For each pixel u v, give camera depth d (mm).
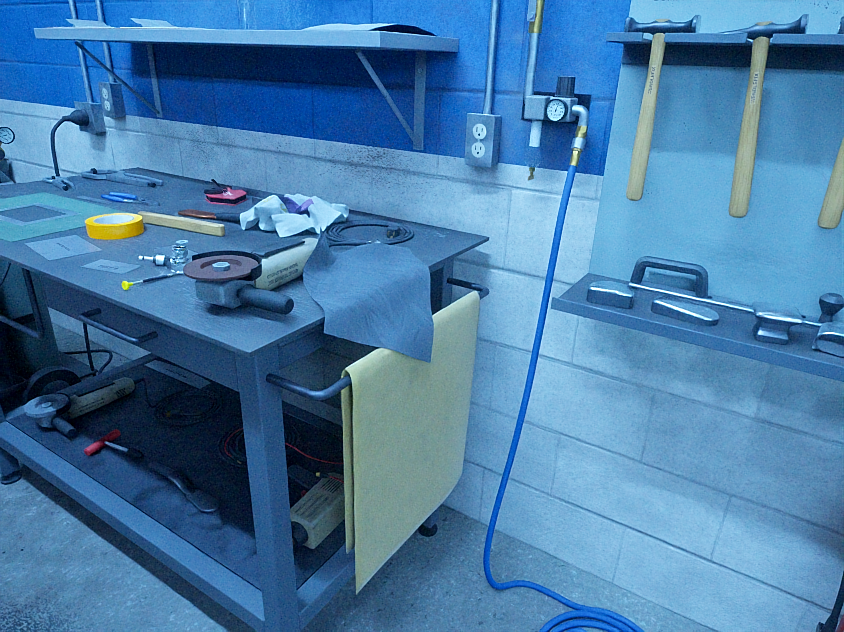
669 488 1393
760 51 940
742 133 991
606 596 1541
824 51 955
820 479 1201
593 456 1478
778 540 1290
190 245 1258
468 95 1342
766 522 1292
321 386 1968
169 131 1962
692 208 1145
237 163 1833
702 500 1357
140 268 1115
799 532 1260
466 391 1344
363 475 1046
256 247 1258
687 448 1335
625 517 1486
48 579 1532
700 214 1141
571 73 1204
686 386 1289
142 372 2097
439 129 1411
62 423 1721
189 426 1805
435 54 1353
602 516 1523
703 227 1146
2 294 2086
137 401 1923
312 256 1091
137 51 1916
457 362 1258
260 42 1239
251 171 1811
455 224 1474
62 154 2375
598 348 1373
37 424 1788
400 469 1163
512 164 1339
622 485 1460
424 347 1102
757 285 1128
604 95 1184
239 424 1809
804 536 1257
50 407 1737
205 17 1704
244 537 1398
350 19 1445
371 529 1124
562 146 1264
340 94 1535
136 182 1785
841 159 929
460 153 1402
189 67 1809
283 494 1062
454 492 1790
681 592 1469
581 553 1601
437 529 1737
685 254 1181
